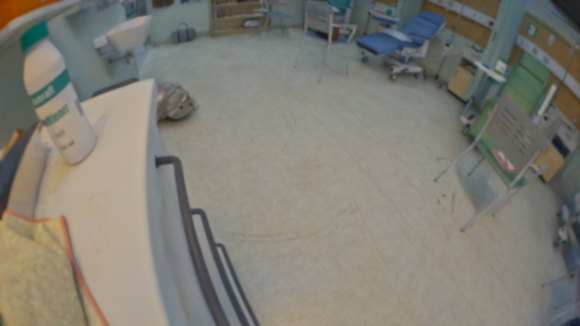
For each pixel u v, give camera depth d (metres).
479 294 0.746
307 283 0.848
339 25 1.845
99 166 0.141
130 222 0.115
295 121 1.697
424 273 0.891
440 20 2.421
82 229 0.096
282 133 1.574
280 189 1.218
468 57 2.262
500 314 0.601
